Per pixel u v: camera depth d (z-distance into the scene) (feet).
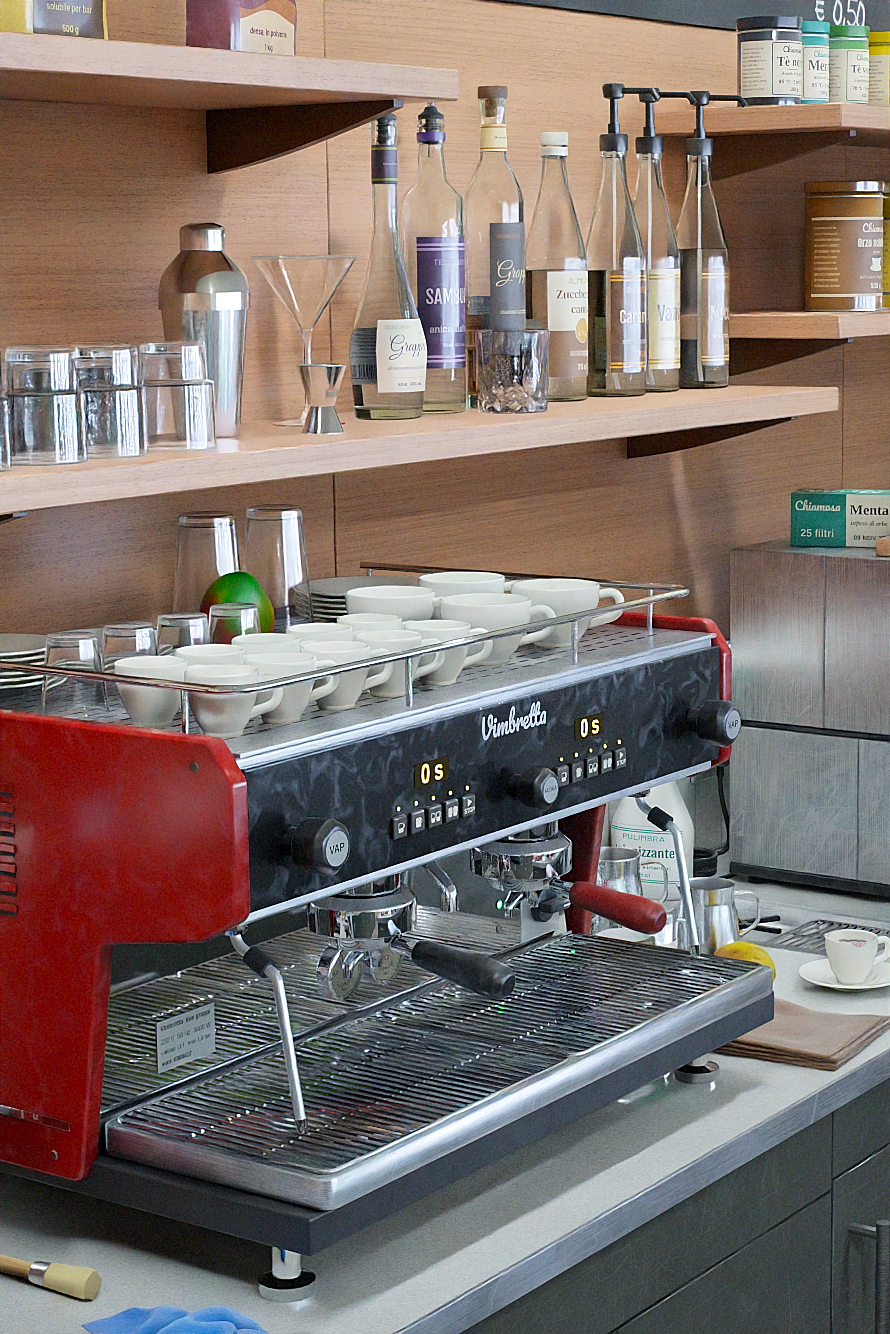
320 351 9.166
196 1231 7.307
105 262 8.237
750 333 10.733
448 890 7.717
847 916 10.641
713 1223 8.066
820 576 10.788
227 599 7.906
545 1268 7.151
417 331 8.792
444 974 7.215
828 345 10.827
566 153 9.649
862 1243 8.966
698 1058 8.555
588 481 10.678
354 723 6.936
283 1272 6.822
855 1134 8.849
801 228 12.002
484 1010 8.015
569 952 8.677
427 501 9.766
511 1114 7.253
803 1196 8.563
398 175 9.455
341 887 6.950
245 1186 6.750
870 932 9.673
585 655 8.050
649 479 11.073
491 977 7.116
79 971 6.888
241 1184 6.758
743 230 11.561
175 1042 7.289
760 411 10.008
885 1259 8.795
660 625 8.601
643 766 8.137
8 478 6.744
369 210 9.331
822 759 10.901
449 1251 7.135
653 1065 7.942
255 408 8.900
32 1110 7.071
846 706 10.799
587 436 9.010
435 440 8.275
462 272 9.068
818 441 12.312
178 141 8.471
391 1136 6.872
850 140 11.674
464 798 7.318
